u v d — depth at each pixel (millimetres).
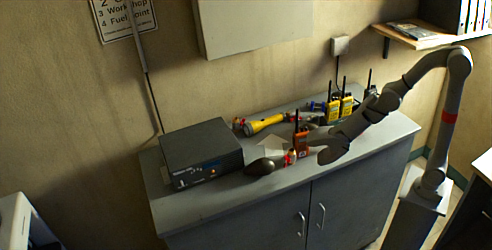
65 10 853
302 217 1155
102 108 1094
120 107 1122
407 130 1191
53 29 868
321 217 1270
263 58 1252
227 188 1047
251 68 1257
